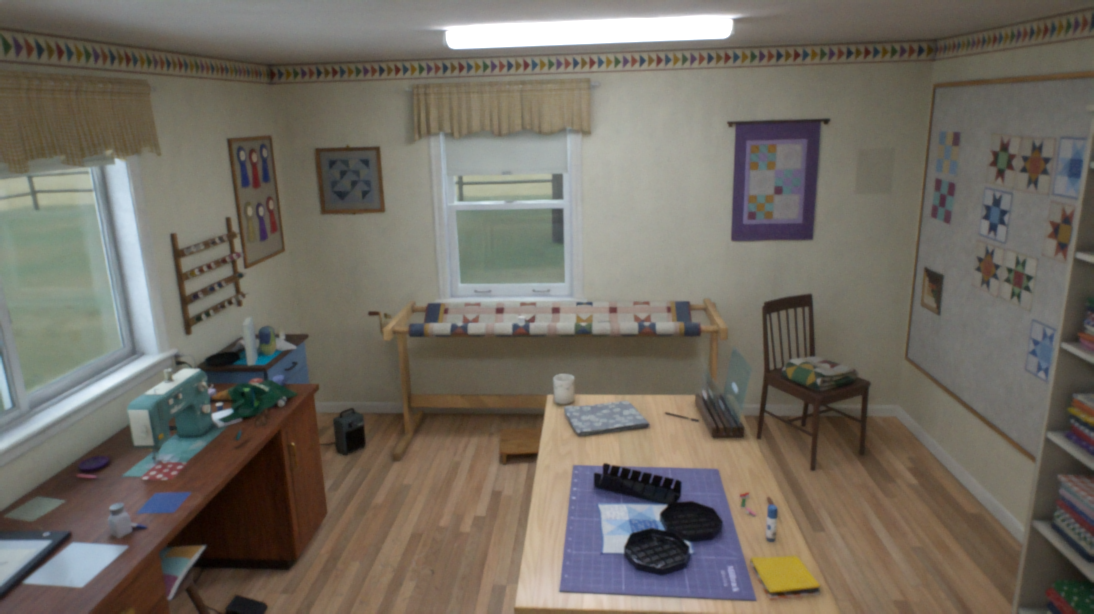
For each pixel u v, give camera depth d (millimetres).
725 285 4463
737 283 4453
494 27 2911
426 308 4440
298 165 4499
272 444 3037
